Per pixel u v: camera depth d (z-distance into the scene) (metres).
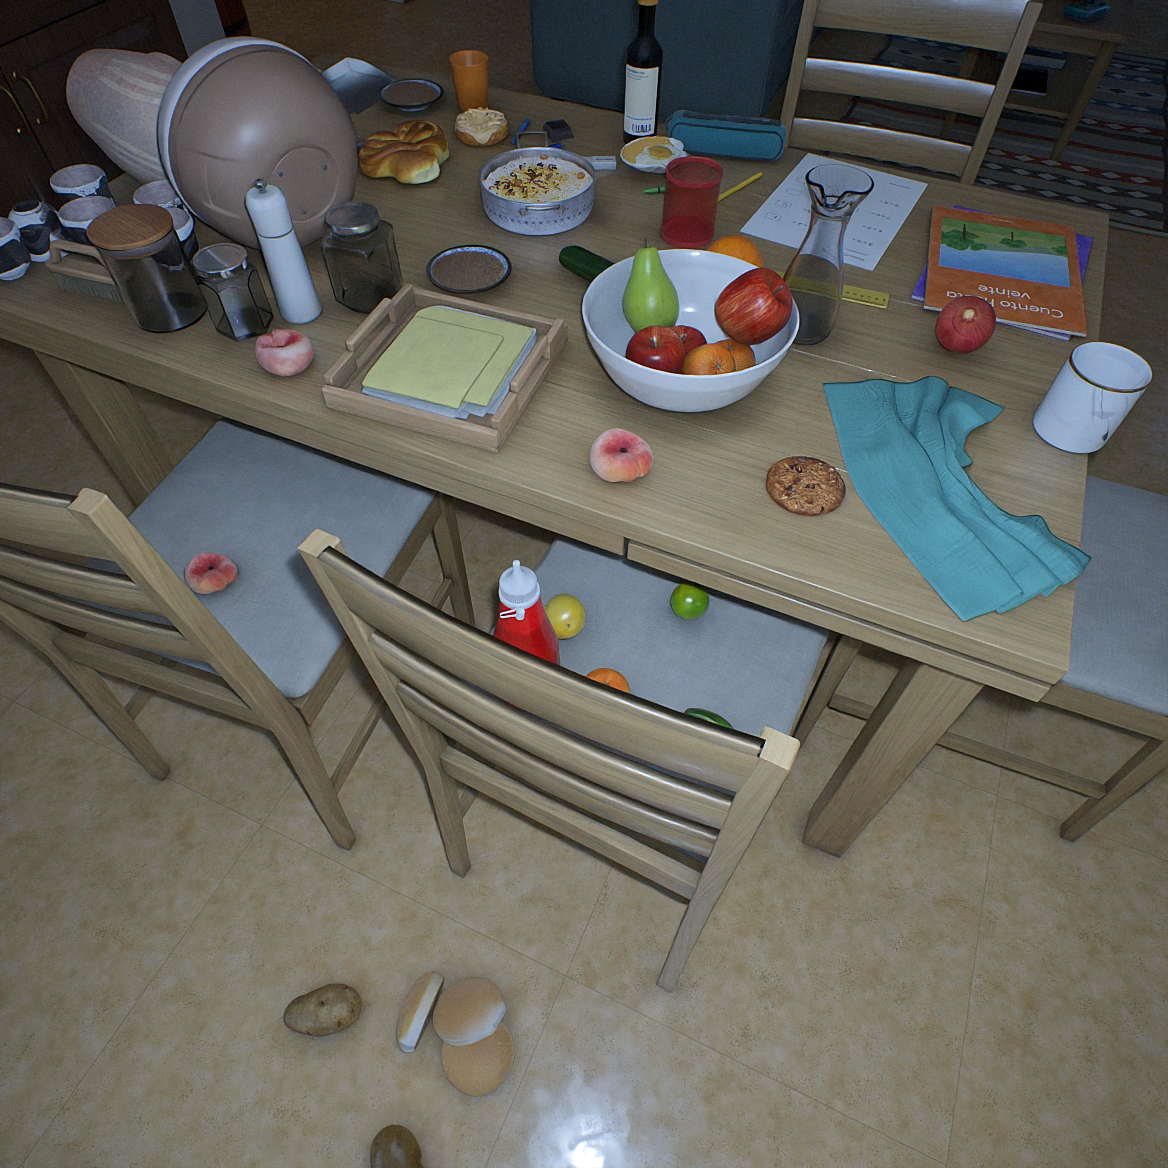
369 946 1.286
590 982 1.257
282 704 1.027
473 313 1.034
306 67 1.017
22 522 0.695
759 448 0.920
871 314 1.081
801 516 0.857
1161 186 2.798
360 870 1.359
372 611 0.648
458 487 0.941
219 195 1.010
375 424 0.939
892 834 1.405
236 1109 1.152
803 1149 1.130
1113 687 1.071
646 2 1.204
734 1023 1.225
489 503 0.939
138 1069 1.181
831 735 1.520
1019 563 0.797
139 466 1.401
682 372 0.889
